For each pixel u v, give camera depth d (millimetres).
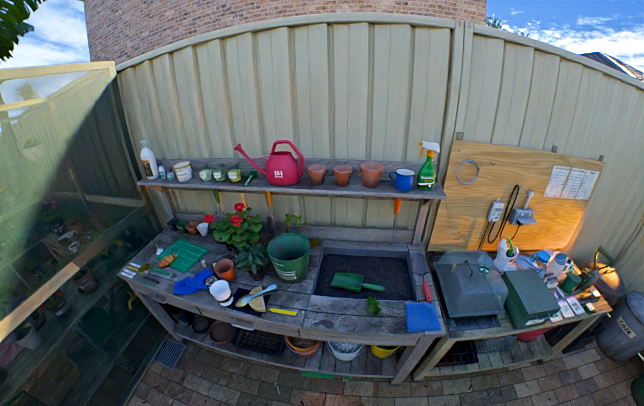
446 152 1048
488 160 981
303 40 909
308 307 897
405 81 932
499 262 1103
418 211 1164
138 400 875
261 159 1127
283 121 1100
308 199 1321
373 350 1174
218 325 1350
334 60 945
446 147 1036
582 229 1156
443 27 779
